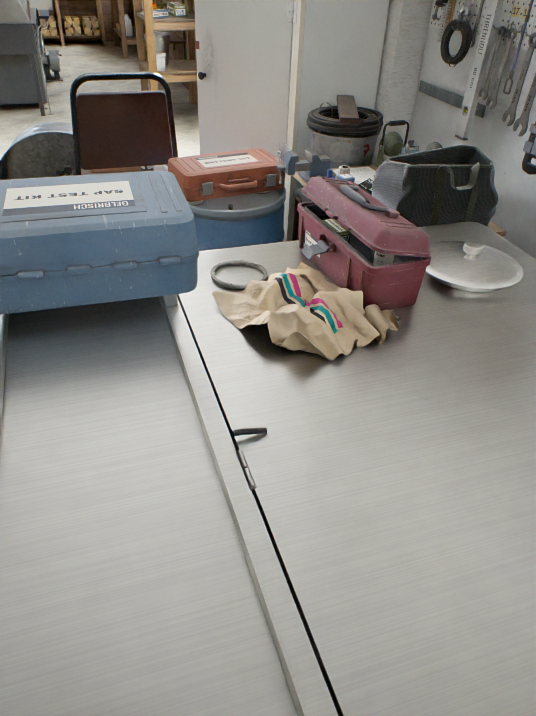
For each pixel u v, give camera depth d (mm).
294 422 887
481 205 1653
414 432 878
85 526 581
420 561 695
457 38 2042
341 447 847
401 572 682
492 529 736
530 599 659
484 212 1677
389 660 597
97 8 8862
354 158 2186
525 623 635
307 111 2324
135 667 471
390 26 2211
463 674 588
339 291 1100
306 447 844
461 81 2058
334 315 1071
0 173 2961
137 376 780
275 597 650
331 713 554
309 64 2219
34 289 836
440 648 609
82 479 631
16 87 5394
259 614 511
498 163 1945
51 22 8499
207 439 677
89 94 2172
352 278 1161
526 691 577
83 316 897
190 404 737
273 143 2485
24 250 799
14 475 632
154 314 909
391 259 1135
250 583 536
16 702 447
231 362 1007
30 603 513
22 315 894
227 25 2333
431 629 626
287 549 702
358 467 816
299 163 1986
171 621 504
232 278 1255
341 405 923
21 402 730
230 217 2163
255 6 2229
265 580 667
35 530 575
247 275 1268
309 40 2167
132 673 467
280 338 1021
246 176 2230
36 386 756
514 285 1272
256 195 2384
